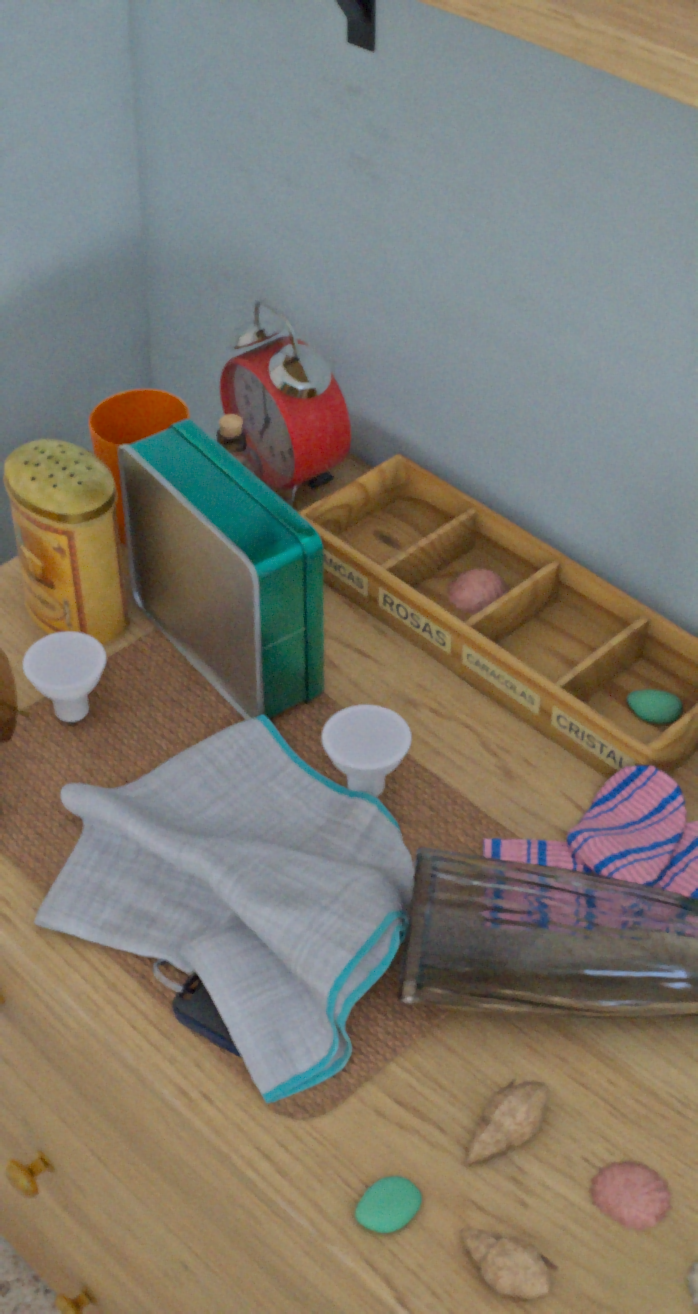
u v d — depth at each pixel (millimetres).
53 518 984
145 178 1240
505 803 963
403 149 1015
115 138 1208
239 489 959
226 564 940
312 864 859
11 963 948
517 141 940
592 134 895
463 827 945
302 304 1174
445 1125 804
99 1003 854
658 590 1044
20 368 1262
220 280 1234
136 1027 844
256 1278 915
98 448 1077
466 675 1033
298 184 1109
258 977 840
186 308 1287
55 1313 1516
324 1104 809
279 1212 778
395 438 1171
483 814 953
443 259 1040
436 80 962
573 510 1068
